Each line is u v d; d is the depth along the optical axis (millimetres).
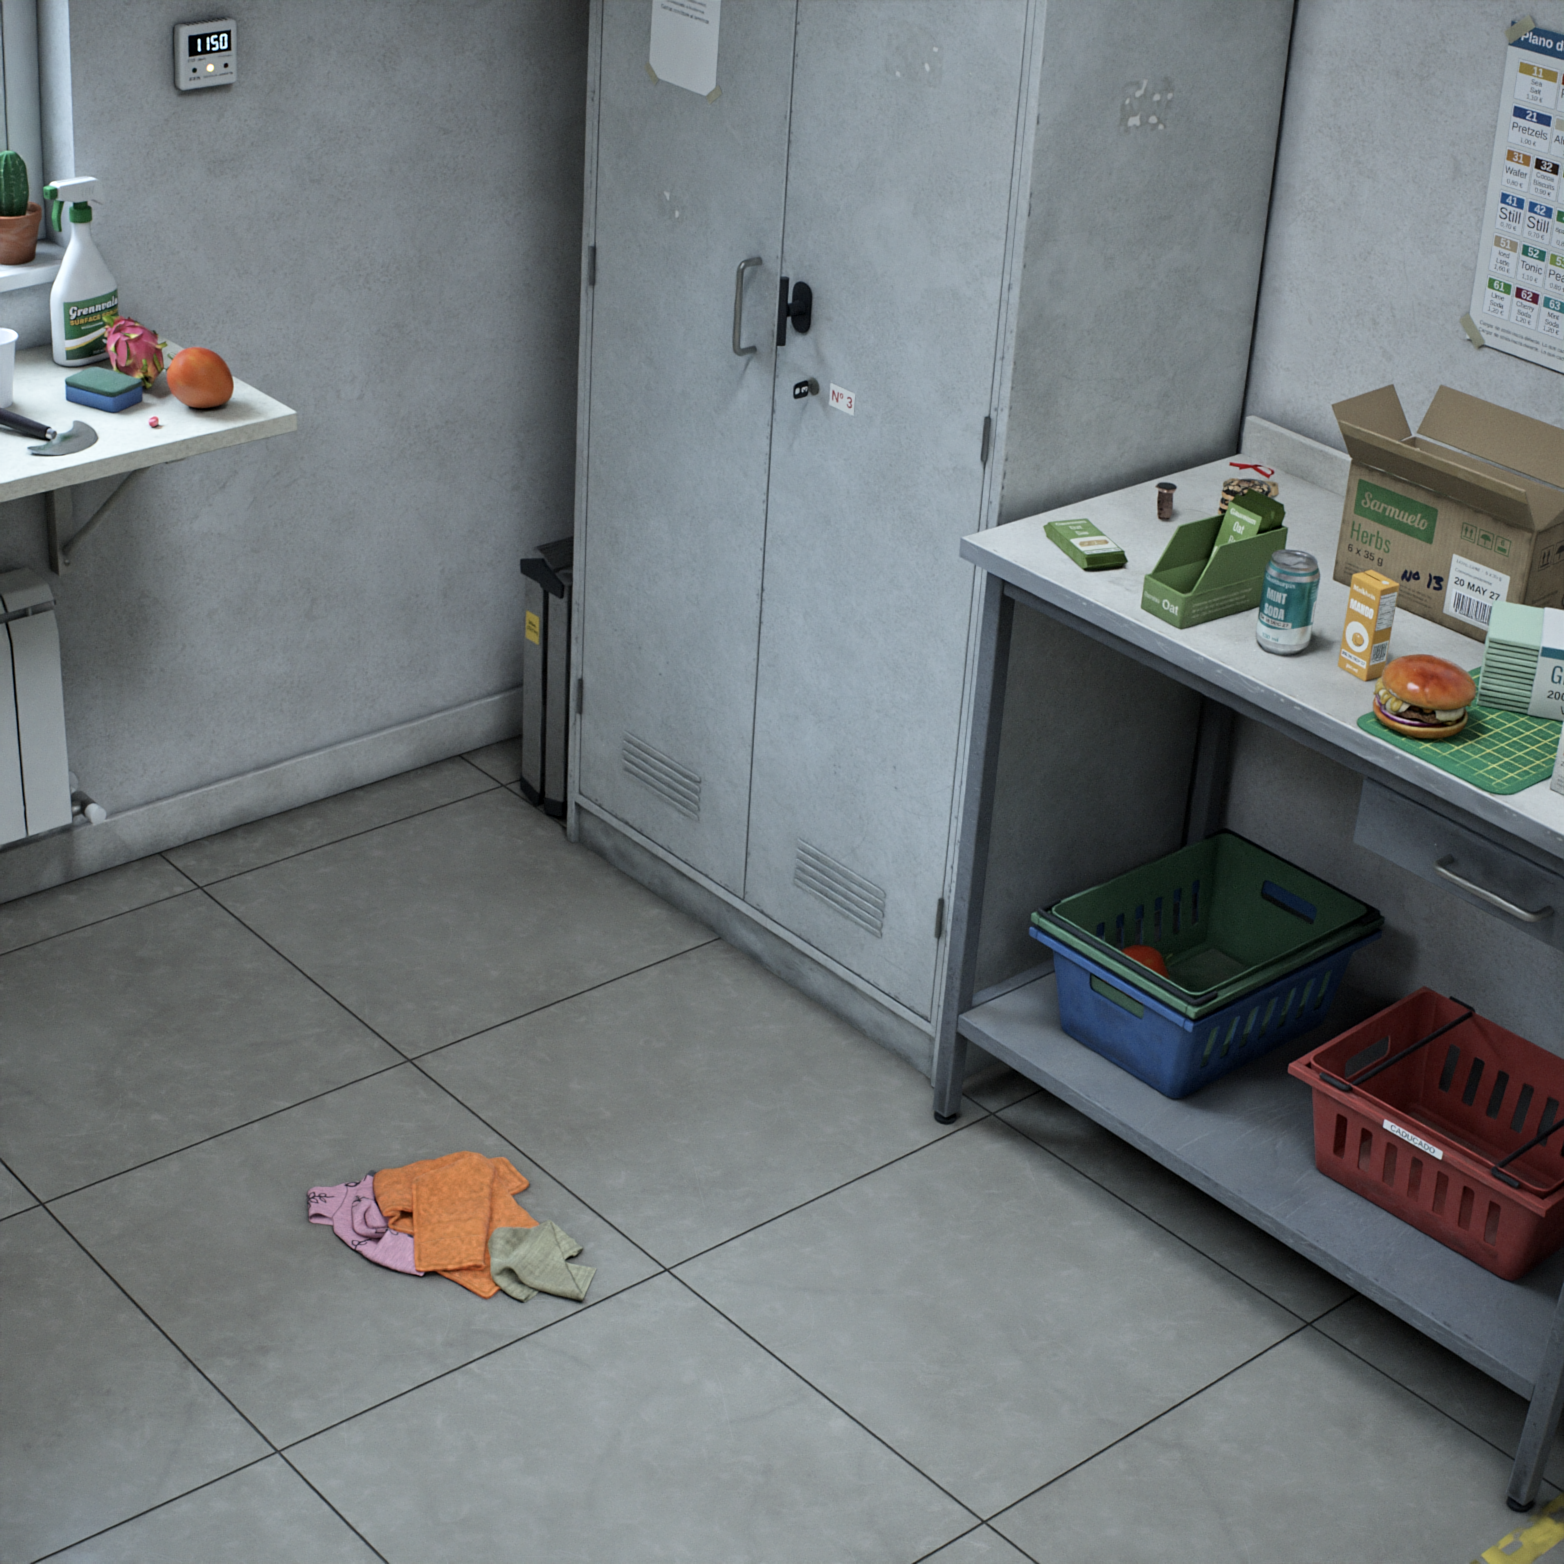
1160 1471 3288
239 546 4327
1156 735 3990
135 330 3780
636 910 4380
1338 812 3907
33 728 4051
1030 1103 3969
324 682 4554
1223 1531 3199
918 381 3596
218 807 4491
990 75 3338
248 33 3957
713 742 4170
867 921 4001
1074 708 3830
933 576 3682
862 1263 3619
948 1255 3645
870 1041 4089
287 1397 3313
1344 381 3680
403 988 4138
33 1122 3774
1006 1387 3413
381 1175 3676
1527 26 3288
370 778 4688
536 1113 3876
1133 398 3643
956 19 3355
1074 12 3272
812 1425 3331
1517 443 3371
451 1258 3547
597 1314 3494
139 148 3915
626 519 4183
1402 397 3612
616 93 3913
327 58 4065
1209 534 3350
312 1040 4000
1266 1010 3689
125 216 3946
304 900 4344
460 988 4148
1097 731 3888
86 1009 4031
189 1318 3430
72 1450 3198
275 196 4106
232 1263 3534
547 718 4555
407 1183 3661
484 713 4804
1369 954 3935
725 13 3682
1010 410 3488
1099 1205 3761
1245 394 3823
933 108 3431
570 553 4494
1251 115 3572
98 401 3712
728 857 4223
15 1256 3512
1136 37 3363
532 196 4432
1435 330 3539
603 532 4239
